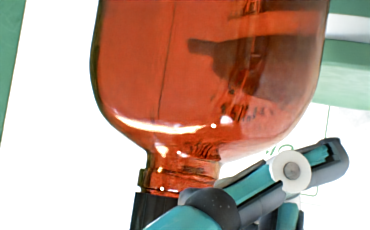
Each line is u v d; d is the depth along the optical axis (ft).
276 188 0.722
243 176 0.733
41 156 2.604
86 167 2.578
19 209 2.595
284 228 0.734
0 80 2.672
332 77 1.420
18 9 2.691
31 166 2.605
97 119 2.591
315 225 2.453
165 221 0.682
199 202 0.699
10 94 2.648
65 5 2.650
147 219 1.046
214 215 0.694
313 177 0.742
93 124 2.591
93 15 2.632
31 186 2.598
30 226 2.583
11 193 2.605
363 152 2.456
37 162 2.604
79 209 2.566
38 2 2.666
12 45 2.679
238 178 0.731
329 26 1.312
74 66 2.622
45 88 2.628
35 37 2.653
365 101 1.621
